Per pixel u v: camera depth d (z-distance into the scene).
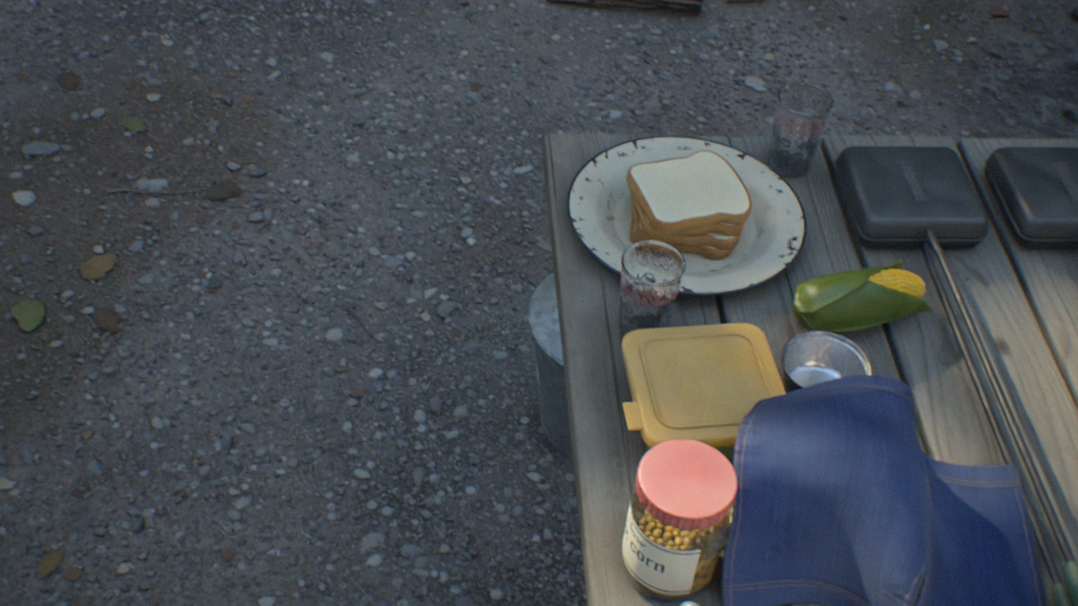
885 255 1.382
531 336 2.287
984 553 1.114
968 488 1.162
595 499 1.134
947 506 1.142
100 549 1.926
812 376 1.252
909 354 1.281
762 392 1.163
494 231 2.474
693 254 1.362
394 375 2.201
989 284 1.360
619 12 3.036
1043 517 1.149
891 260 1.377
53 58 2.782
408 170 2.583
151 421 2.102
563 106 2.770
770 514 1.039
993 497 1.151
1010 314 1.330
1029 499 1.162
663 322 1.242
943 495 1.151
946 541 1.100
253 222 2.453
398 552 1.954
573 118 2.742
